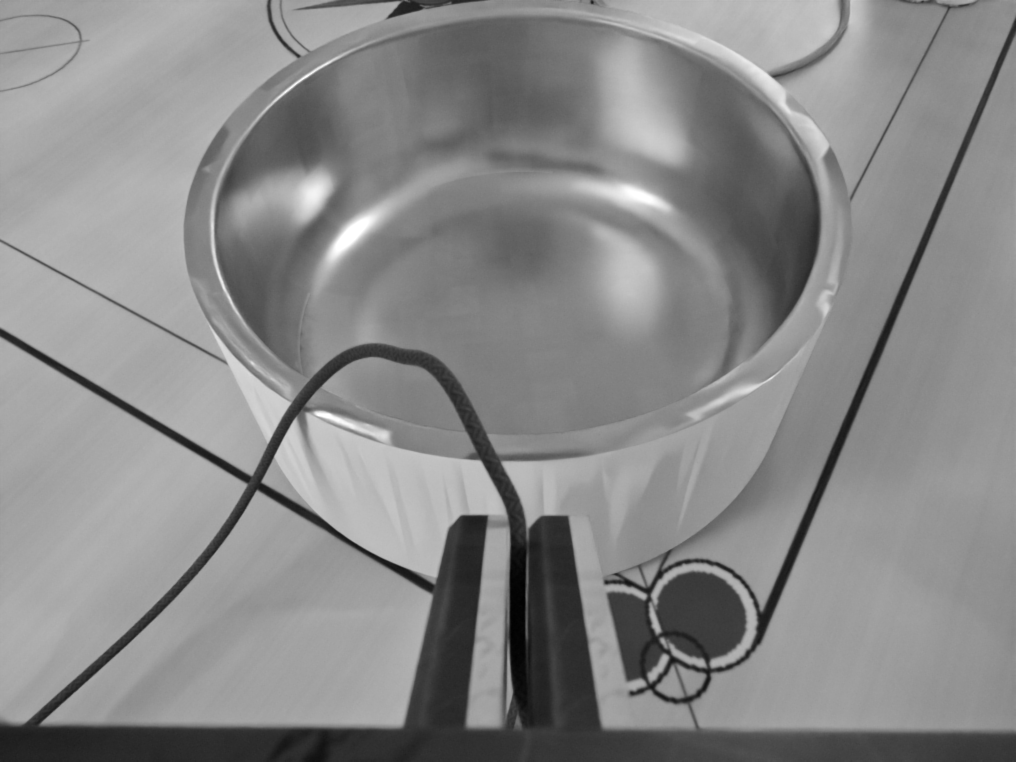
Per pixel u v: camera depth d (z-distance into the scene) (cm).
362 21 39.1
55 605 22.4
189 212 20.5
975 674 21.0
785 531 23.4
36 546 23.5
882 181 31.9
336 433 16.9
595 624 8.5
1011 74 35.8
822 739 5.2
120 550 23.3
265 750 5.1
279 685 21.1
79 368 27.2
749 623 21.8
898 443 25.0
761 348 17.8
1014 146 33.0
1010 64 36.2
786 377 18.2
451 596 9.1
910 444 25.0
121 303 28.8
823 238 19.6
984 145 33.1
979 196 31.3
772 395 18.2
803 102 34.9
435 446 16.4
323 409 16.9
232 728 5.2
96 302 28.9
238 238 22.4
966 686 20.8
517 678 11.4
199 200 20.7
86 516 24.0
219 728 5.2
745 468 21.4
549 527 11.1
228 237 21.5
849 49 37.1
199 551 23.3
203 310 18.5
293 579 22.7
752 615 21.9
